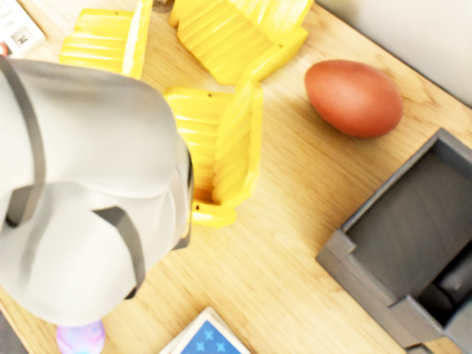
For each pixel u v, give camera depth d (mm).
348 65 477
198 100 510
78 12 620
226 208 453
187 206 345
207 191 489
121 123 259
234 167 444
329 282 443
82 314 272
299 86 531
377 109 454
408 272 377
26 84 246
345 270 407
